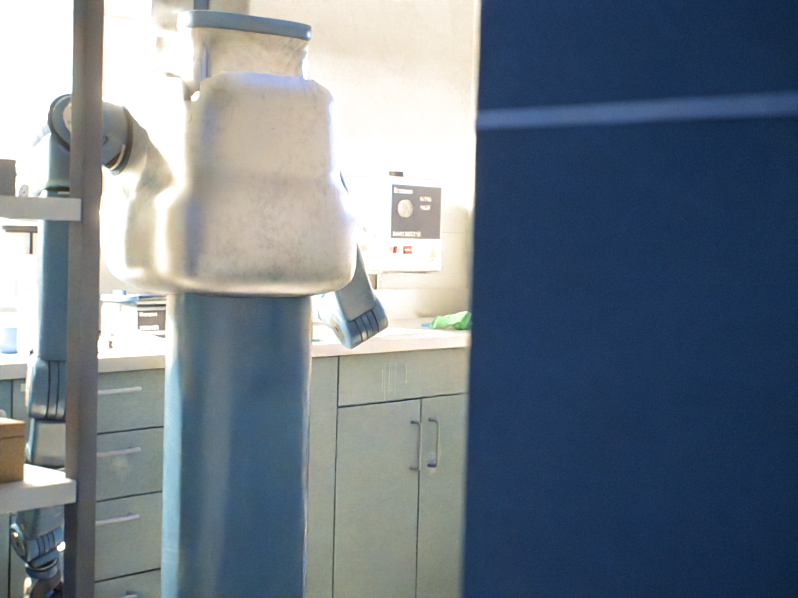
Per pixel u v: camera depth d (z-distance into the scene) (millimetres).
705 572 616
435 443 3996
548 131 676
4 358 2970
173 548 2459
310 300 2577
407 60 4777
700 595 618
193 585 2452
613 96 649
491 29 701
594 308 658
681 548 625
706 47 613
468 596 717
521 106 688
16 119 3590
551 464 677
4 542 2897
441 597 4053
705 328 615
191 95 2377
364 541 3777
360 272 3017
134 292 3914
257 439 2502
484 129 705
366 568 3789
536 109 680
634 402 642
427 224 4500
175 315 2448
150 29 2633
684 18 621
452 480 4066
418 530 3955
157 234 2365
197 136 2368
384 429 3819
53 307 2394
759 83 595
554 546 676
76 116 1771
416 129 4832
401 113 4767
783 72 587
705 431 616
